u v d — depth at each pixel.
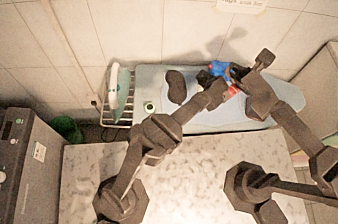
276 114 0.452
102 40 0.895
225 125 0.916
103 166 0.778
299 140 0.423
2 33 0.798
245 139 0.872
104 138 1.708
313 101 1.042
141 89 0.966
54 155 1.024
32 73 1.072
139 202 0.722
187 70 1.037
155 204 0.732
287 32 0.884
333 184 0.358
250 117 0.932
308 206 1.572
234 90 0.752
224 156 0.832
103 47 0.935
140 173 0.777
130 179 0.472
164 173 0.784
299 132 0.425
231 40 0.930
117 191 0.547
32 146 0.825
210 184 0.778
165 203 0.736
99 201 0.712
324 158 0.388
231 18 0.814
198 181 0.780
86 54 0.970
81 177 0.752
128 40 0.905
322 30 0.867
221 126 0.912
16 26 0.776
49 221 0.926
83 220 0.687
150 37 0.896
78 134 1.480
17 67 1.014
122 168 0.475
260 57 0.558
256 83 0.485
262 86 0.477
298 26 0.850
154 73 1.013
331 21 0.816
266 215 0.689
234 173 0.795
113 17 0.786
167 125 0.468
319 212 1.553
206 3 0.747
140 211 0.709
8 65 0.992
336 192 0.356
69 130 1.702
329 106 0.932
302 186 0.506
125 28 0.842
